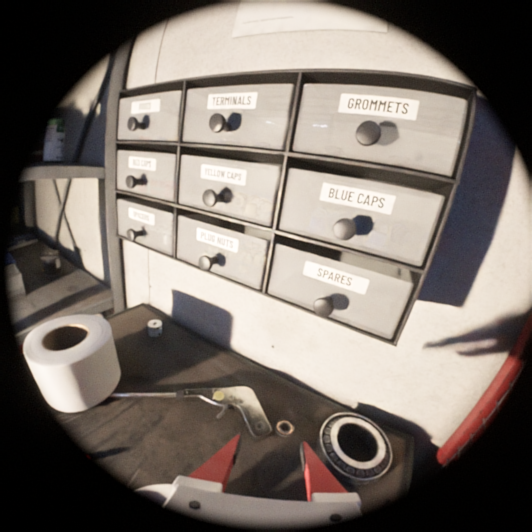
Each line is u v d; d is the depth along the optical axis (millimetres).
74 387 317
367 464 315
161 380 443
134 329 566
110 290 745
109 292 732
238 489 287
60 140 597
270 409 427
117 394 382
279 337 498
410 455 363
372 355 413
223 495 109
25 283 664
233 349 571
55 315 569
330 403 459
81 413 334
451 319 340
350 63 315
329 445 347
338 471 309
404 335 379
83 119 653
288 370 509
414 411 400
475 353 332
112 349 389
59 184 821
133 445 314
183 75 449
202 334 611
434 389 374
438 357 361
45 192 915
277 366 521
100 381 354
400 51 280
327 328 441
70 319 400
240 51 383
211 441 350
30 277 705
